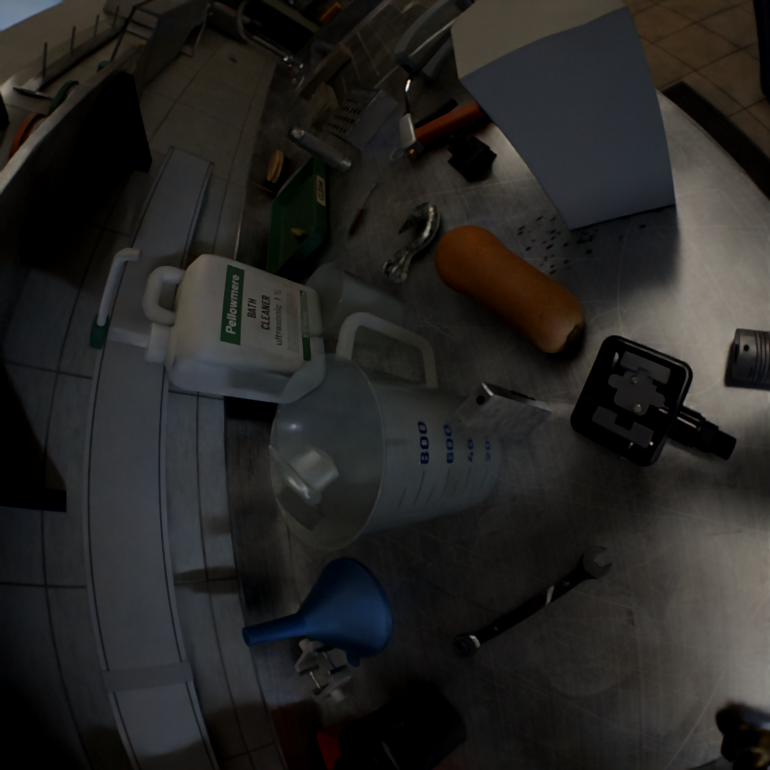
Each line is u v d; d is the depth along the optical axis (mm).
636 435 169
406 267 352
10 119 249
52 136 190
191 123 588
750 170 621
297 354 398
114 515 277
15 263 226
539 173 186
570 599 198
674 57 753
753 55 494
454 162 336
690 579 146
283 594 398
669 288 186
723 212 156
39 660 159
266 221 644
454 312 311
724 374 156
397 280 354
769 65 374
